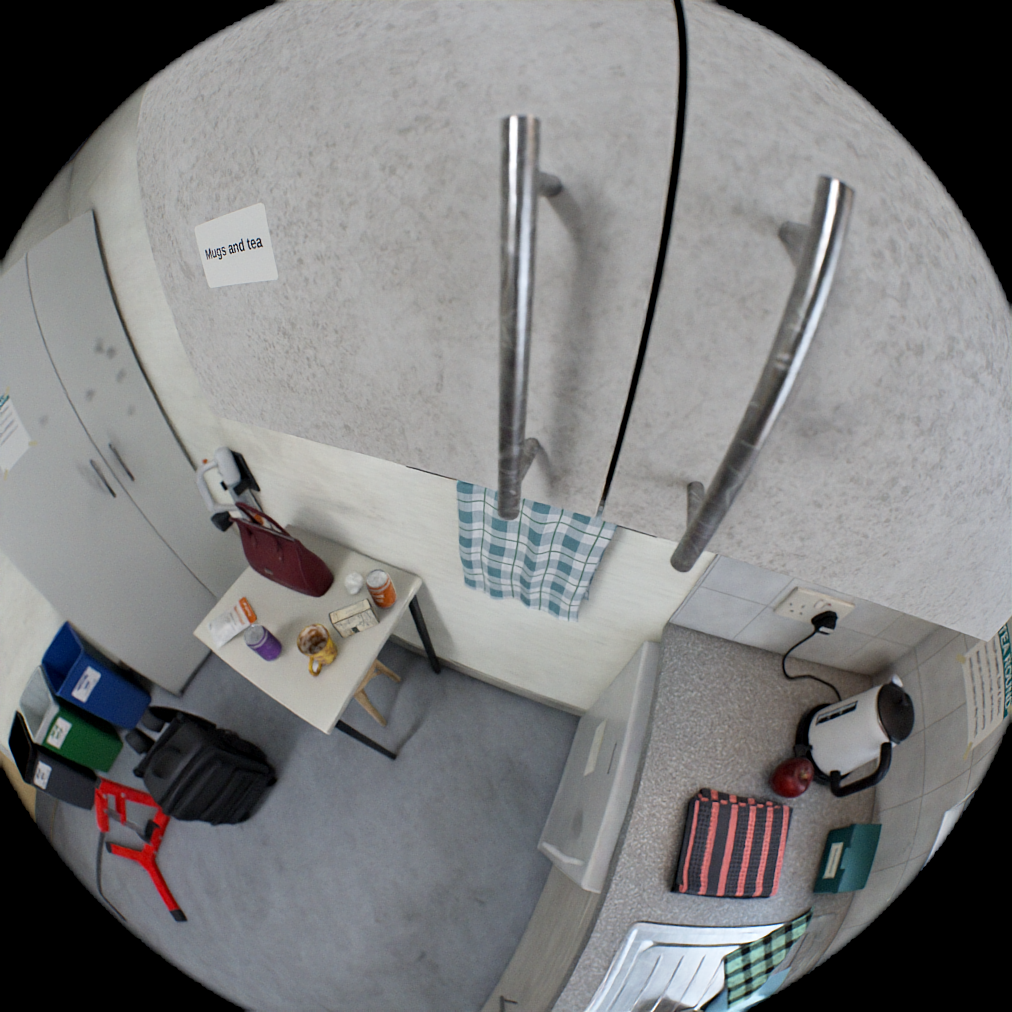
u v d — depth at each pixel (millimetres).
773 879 346
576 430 188
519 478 172
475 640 1254
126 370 864
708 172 88
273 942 672
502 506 185
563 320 151
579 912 509
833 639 588
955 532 114
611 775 628
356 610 870
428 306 169
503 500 181
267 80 89
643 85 72
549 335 158
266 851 961
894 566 150
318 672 809
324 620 940
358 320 189
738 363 132
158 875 698
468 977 686
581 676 1143
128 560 1037
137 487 1028
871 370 103
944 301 64
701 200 96
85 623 860
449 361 188
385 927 819
